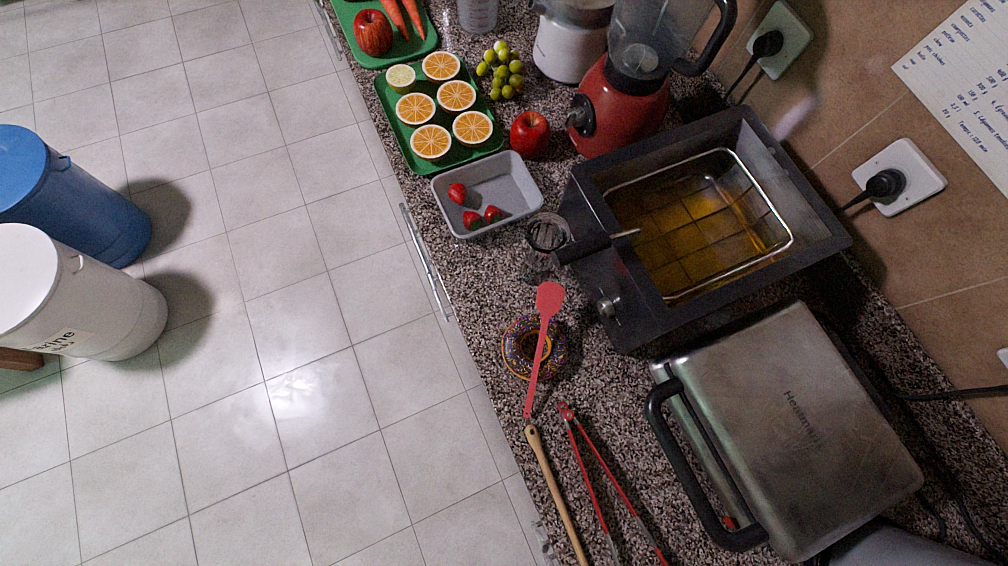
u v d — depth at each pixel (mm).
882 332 632
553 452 606
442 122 792
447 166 746
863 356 675
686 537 577
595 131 703
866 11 515
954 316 552
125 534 1309
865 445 512
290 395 1471
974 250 506
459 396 1495
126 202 1553
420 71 828
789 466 500
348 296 1602
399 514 1361
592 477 597
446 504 1377
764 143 575
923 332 596
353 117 1884
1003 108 435
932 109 490
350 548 1323
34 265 1116
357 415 1458
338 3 874
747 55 688
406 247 1681
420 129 741
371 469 1403
